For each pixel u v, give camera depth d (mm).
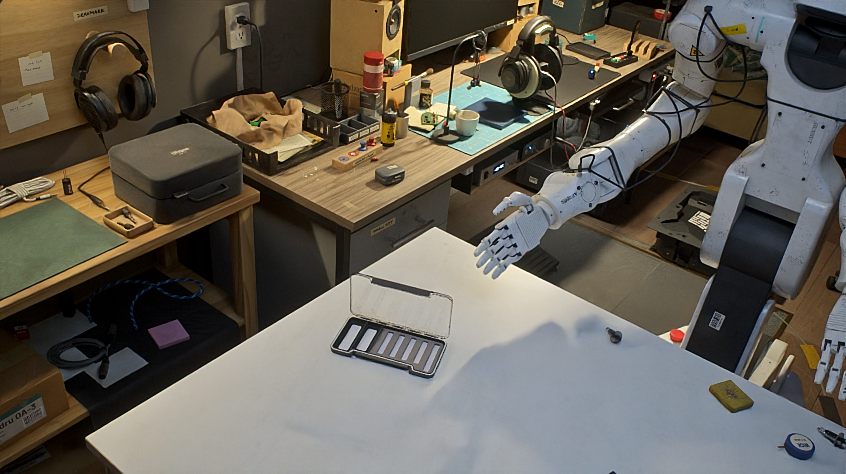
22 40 1618
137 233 1619
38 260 1516
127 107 1837
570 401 1260
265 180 1890
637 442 1196
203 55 2043
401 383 1264
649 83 3265
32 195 1721
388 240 1982
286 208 1940
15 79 1639
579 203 1461
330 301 1431
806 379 2541
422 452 1144
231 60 2126
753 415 1266
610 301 2820
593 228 3246
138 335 1902
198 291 2069
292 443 1139
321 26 2352
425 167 1996
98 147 1901
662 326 2719
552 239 3149
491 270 1558
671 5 3401
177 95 2028
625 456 1169
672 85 1649
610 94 2813
